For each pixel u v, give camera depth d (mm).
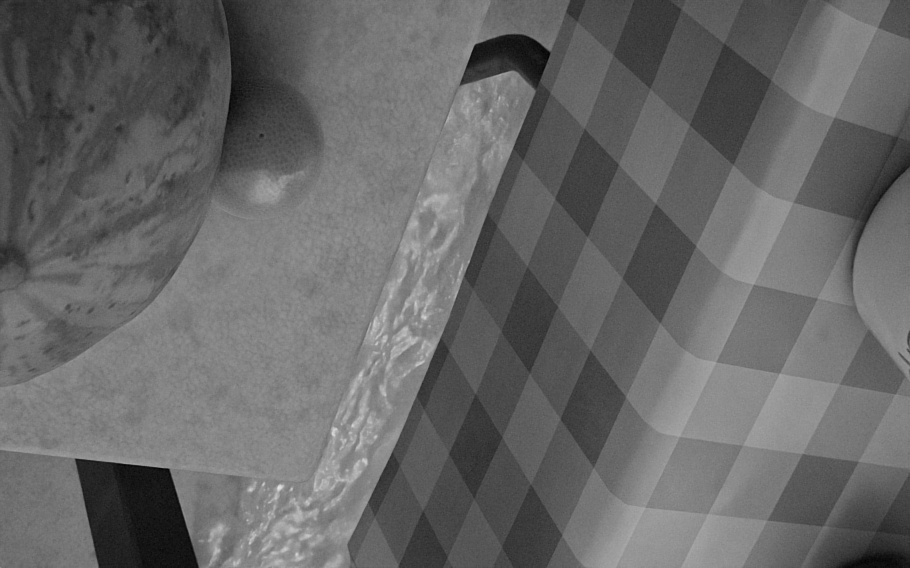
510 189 644
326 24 294
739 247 505
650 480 544
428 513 669
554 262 605
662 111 551
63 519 1371
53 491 1350
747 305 516
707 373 526
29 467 1327
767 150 495
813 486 581
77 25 202
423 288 1390
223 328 321
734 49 517
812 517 591
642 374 541
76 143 203
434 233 1362
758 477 566
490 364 641
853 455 581
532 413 605
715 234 514
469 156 1333
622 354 554
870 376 560
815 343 539
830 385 554
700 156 528
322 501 1479
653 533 559
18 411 313
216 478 1414
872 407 570
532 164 631
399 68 305
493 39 1021
